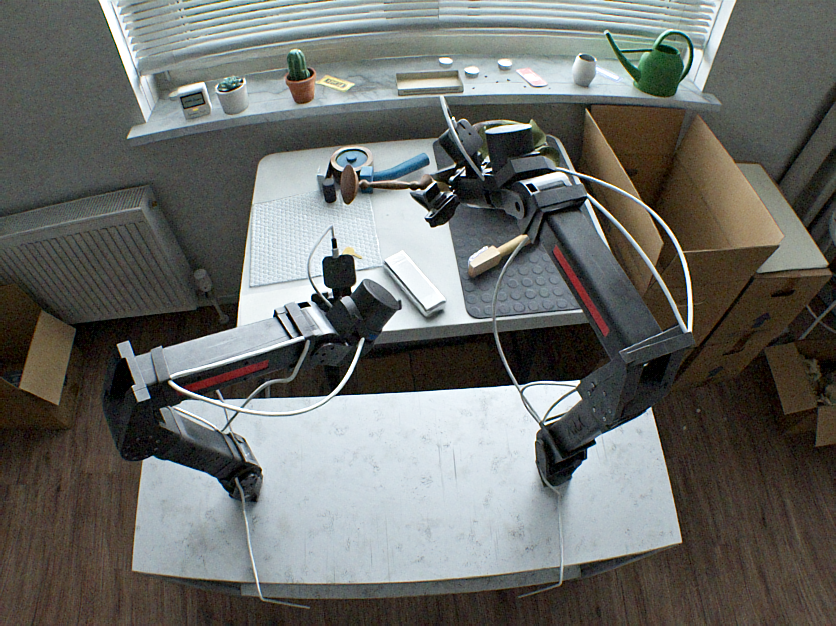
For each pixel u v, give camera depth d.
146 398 0.477
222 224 1.553
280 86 1.249
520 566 0.782
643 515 0.821
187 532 0.802
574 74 1.230
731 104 1.323
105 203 1.292
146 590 1.287
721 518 1.409
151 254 1.423
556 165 1.102
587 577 1.257
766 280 1.131
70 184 1.296
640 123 1.290
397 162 1.239
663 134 1.321
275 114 1.188
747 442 1.552
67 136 1.157
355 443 0.906
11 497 1.411
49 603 1.230
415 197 0.792
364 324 0.667
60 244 1.318
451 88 1.203
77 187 1.312
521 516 0.830
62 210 1.291
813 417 1.424
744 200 1.110
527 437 0.911
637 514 0.823
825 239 1.736
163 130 1.163
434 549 0.801
